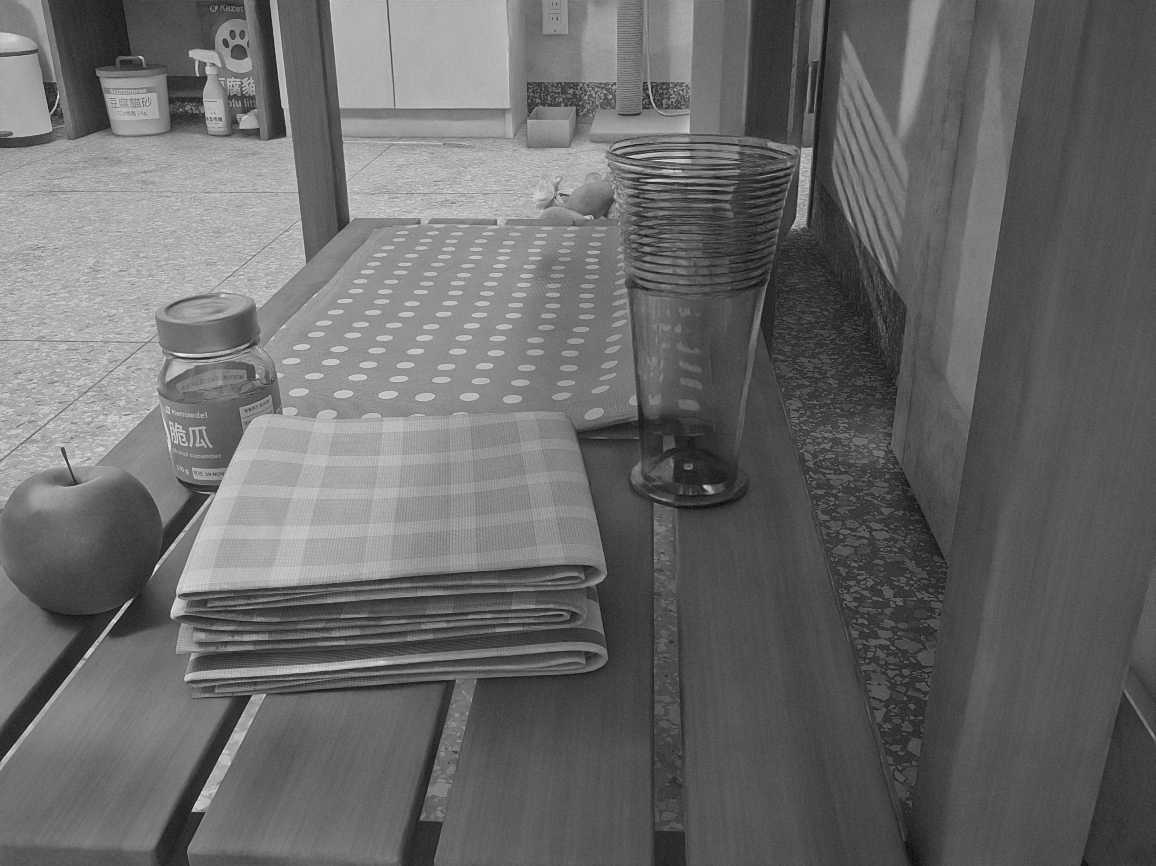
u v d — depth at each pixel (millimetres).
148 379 1368
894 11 1382
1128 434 260
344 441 518
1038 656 287
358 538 436
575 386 675
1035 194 253
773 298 1087
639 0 3017
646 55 3244
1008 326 270
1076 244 243
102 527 438
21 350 1469
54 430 1228
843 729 391
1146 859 556
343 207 1093
